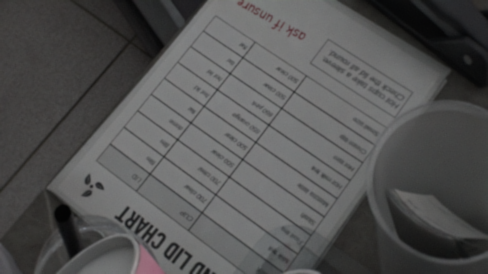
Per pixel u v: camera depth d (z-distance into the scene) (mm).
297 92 1084
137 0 2107
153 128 1077
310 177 1038
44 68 2286
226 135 1067
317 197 1028
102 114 2222
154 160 1060
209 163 1054
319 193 1029
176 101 1089
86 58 2289
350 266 997
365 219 1018
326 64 1096
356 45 1103
